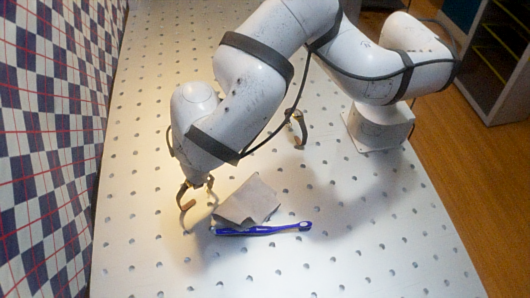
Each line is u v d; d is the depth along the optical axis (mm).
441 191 1547
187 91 438
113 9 904
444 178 1599
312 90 850
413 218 624
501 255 1324
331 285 538
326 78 886
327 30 447
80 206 543
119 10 963
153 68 884
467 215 1461
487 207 1492
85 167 600
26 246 349
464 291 528
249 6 1127
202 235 587
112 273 529
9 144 329
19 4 367
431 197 657
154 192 637
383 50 422
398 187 670
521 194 1548
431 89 494
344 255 573
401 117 694
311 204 638
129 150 700
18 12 366
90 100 640
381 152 729
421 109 1927
